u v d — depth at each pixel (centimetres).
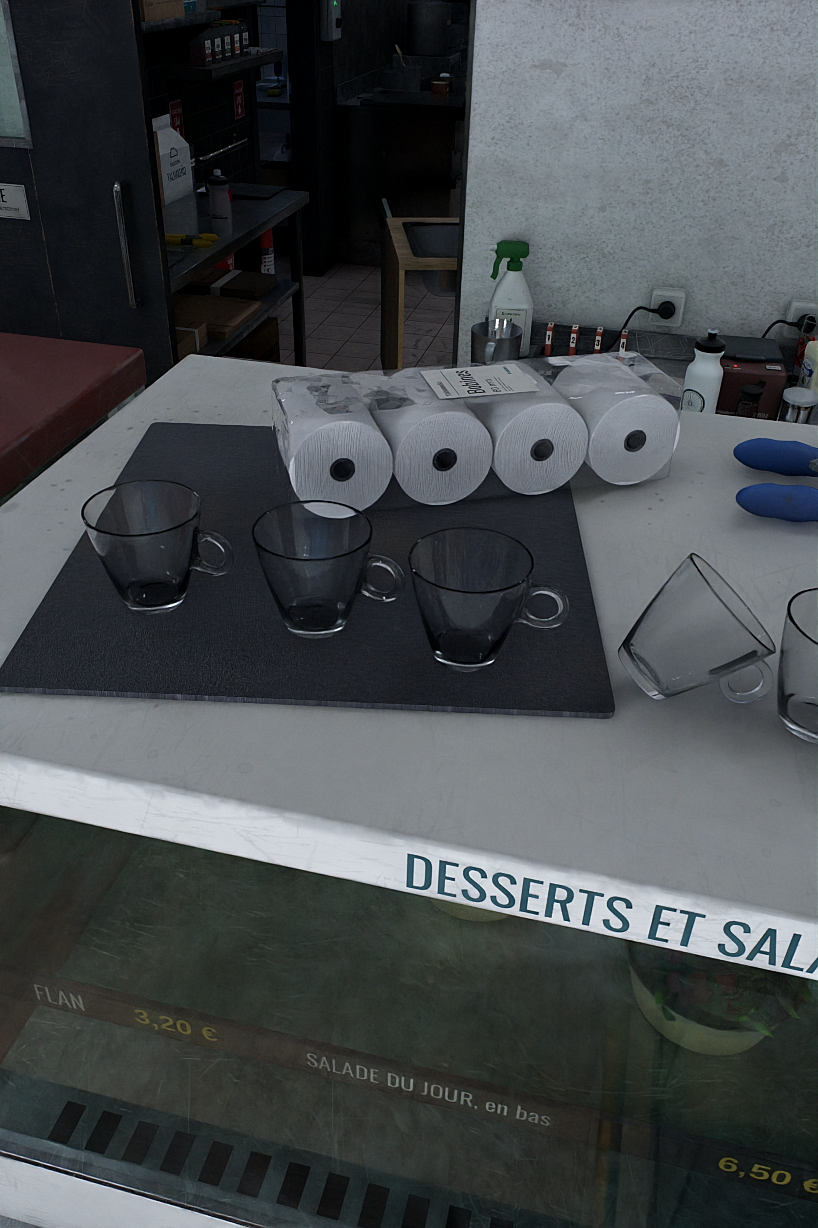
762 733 49.7
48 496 68.5
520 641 55.1
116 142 245.9
